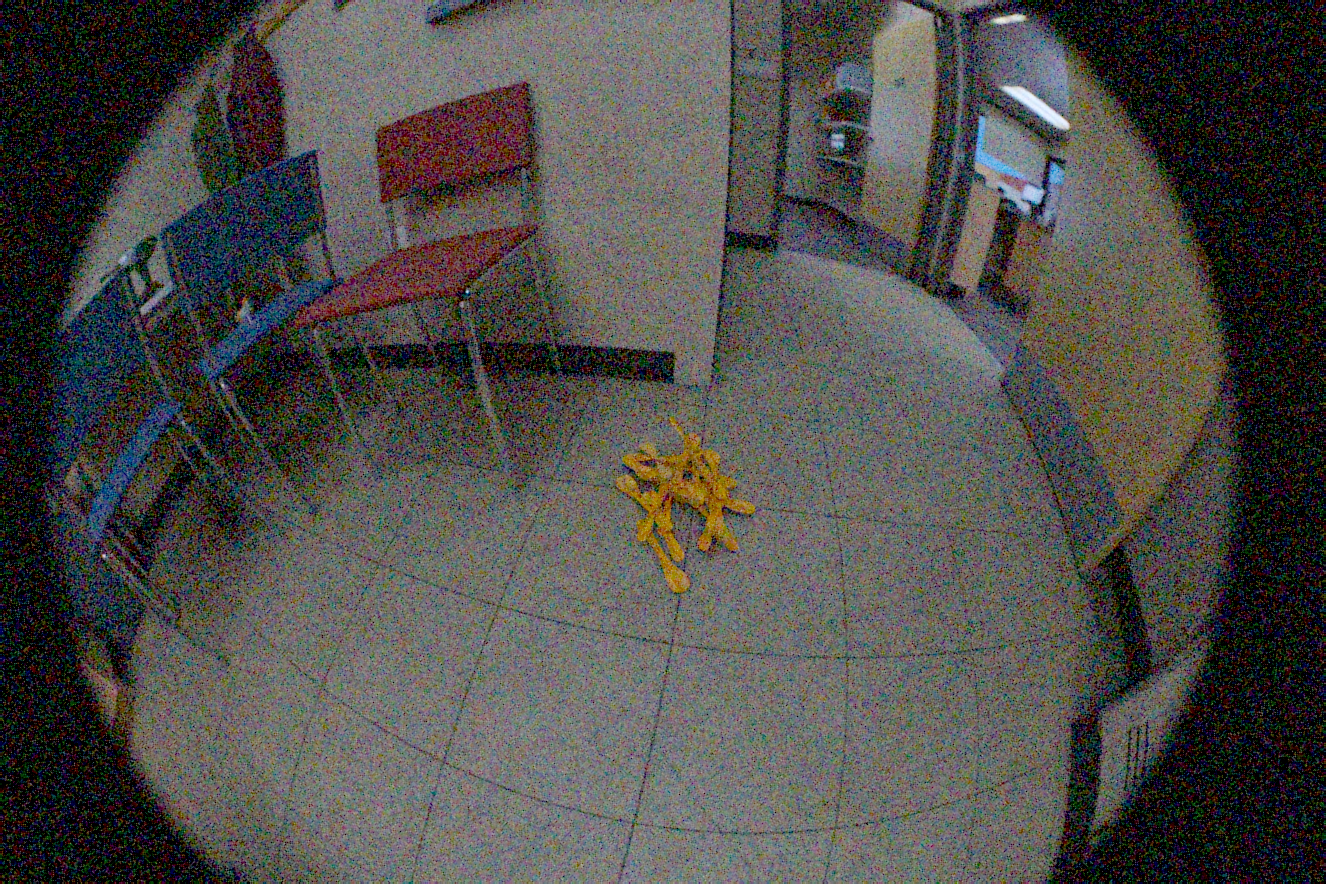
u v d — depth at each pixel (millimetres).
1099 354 508
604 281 883
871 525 721
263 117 362
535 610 619
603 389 1051
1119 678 261
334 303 515
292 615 550
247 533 682
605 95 543
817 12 1713
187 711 263
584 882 294
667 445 895
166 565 529
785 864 298
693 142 602
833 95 2310
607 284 887
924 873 206
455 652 555
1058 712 316
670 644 578
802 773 408
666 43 434
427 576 655
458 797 376
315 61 327
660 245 792
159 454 638
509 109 544
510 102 533
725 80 482
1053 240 649
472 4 323
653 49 448
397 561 673
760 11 932
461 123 555
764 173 1738
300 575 622
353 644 536
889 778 368
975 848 196
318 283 693
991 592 567
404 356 1163
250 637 484
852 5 1286
